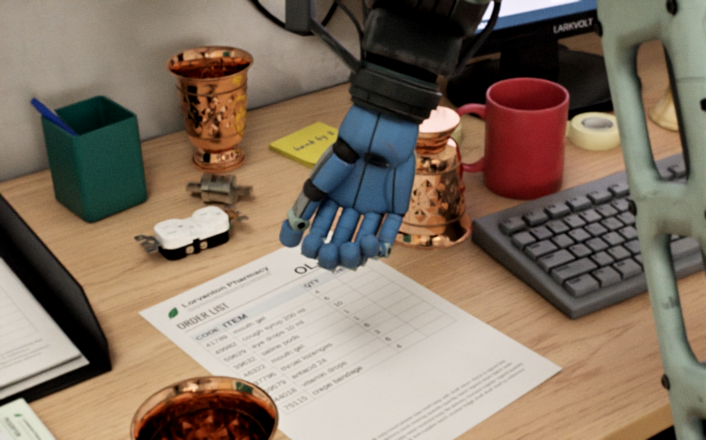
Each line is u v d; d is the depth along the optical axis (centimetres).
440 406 86.7
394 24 76.5
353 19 78.3
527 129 109.5
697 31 33.8
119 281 102.7
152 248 104.0
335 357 92.3
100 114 115.6
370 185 82.2
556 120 109.9
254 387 71.4
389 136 78.3
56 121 110.9
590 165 119.6
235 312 98.1
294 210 83.2
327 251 79.0
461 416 85.7
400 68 77.0
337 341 94.1
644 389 87.9
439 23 77.2
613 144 122.5
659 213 38.7
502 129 110.6
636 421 84.8
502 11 123.3
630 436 85.2
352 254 78.9
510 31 124.4
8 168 120.3
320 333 95.1
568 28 127.6
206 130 117.2
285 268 103.9
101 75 121.7
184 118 118.3
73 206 112.5
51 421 86.4
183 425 72.6
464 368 90.6
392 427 84.8
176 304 99.3
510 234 103.8
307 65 136.3
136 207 114.3
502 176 113.0
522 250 101.8
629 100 39.8
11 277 102.0
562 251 100.8
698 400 39.0
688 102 34.8
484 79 135.6
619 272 98.7
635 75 39.8
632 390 87.8
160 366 91.9
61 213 113.6
